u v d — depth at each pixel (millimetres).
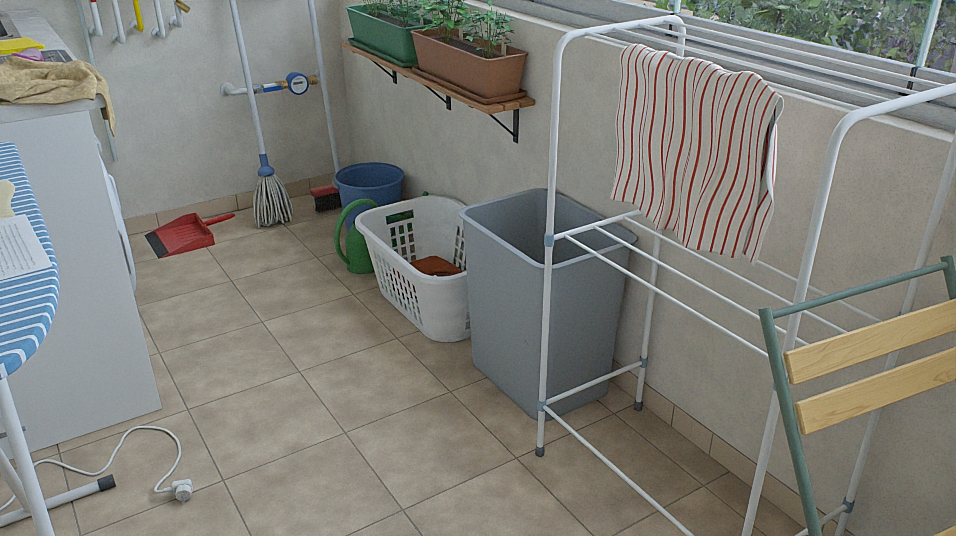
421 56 2475
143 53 2945
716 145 1318
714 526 1823
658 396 2143
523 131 2371
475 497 1908
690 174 1381
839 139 1080
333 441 2089
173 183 3203
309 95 3365
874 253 1491
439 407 2211
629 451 2048
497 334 2185
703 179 1377
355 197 2999
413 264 2793
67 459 2035
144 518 1856
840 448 1679
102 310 2004
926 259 1375
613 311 2091
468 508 1877
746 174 1319
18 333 951
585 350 2100
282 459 2030
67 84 1786
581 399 2188
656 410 2166
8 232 1193
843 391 1161
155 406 2196
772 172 1262
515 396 2204
